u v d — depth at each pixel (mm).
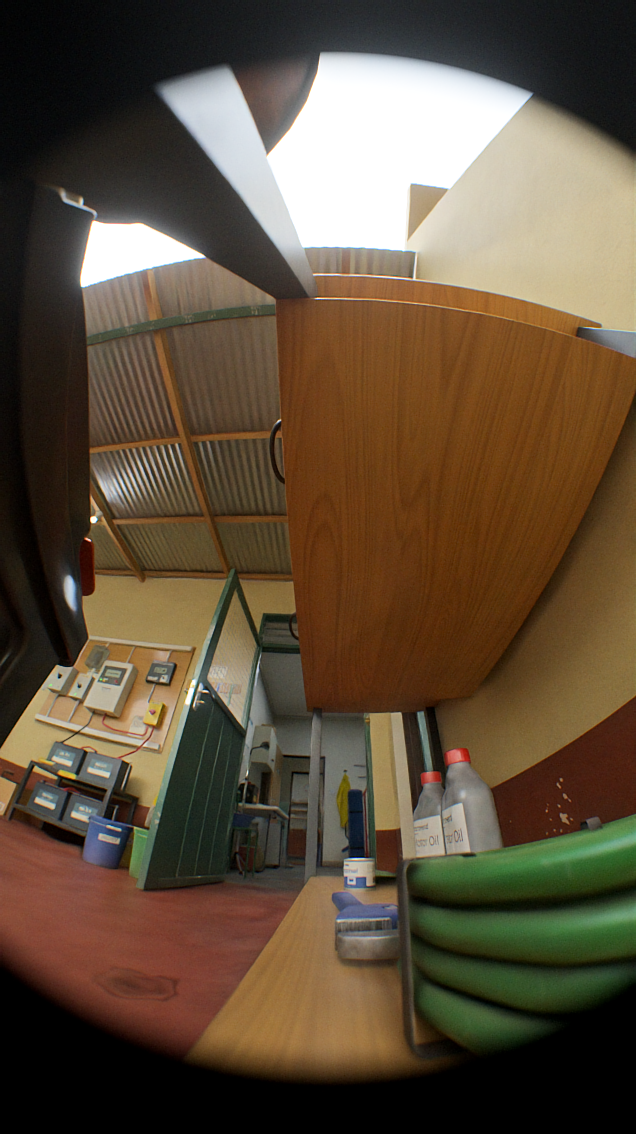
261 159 67
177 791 1234
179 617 3292
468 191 683
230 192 56
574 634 525
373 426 386
